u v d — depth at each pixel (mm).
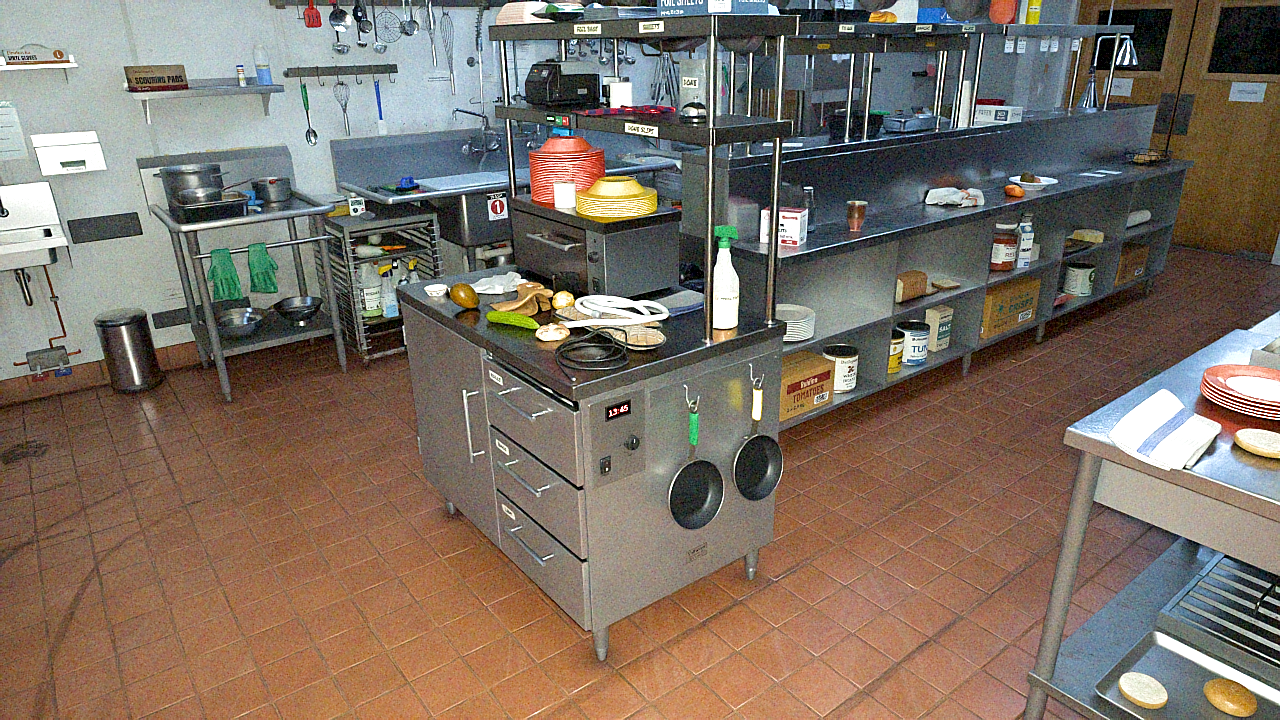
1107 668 1923
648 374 2055
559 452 2062
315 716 2145
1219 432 1597
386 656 2354
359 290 4434
